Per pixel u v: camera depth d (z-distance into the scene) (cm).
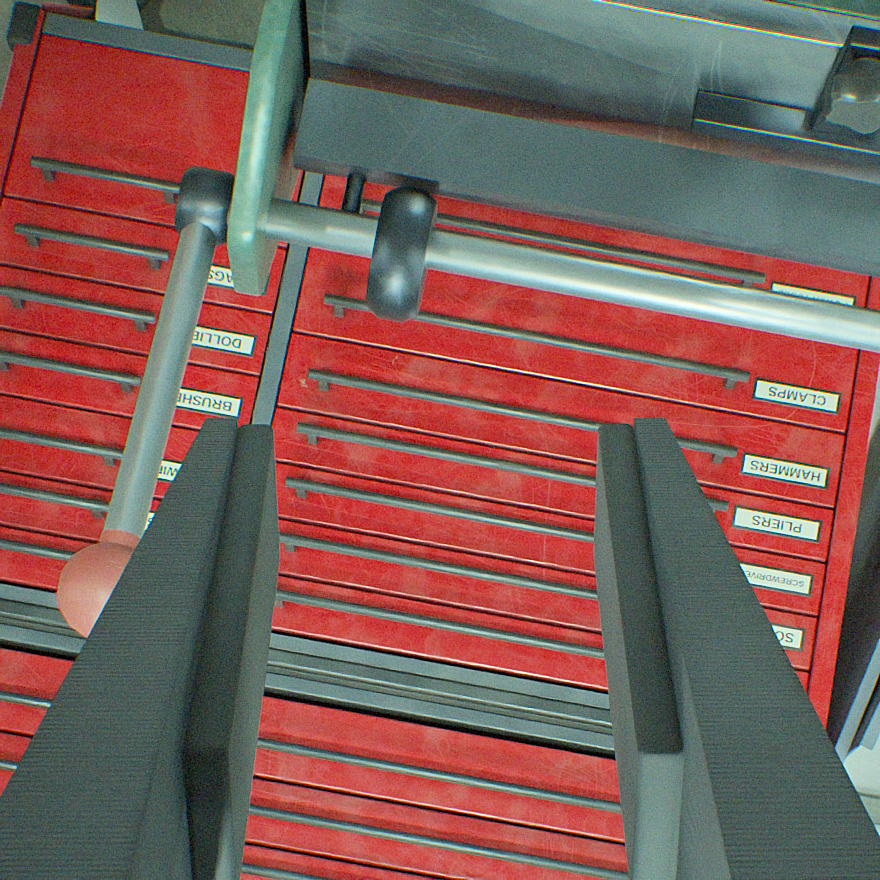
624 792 10.8
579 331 266.9
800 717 9.4
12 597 256.2
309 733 257.9
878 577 291.9
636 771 10.1
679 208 96.9
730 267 269.7
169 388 92.6
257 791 256.2
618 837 257.4
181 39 272.0
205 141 269.4
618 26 90.1
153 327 264.1
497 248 96.3
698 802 9.4
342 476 261.5
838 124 93.1
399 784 257.3
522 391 264.9
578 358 266.2
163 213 267.1
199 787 10.0
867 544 313.8
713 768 9.1
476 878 255.5
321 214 96.2
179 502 11.5
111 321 263.9
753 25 88.6
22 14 270.6
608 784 258.6
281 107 93.8
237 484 12.0
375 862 255.3
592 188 96.8
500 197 97.1
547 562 260.7
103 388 262.2
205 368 263.4
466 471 262.5
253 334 264.6
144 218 266.9
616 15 89.3
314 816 251.9
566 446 263.8
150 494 91.1
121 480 90.9
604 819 257.7
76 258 265.3
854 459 265.2
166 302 94.3
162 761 9.3
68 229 266.0
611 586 11.6
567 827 257.3
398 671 256.5
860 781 350.8
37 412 261.1
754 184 97.3
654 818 10.2
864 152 94.1
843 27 88.8
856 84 86.4
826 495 264.3
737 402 266.1
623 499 11.9
